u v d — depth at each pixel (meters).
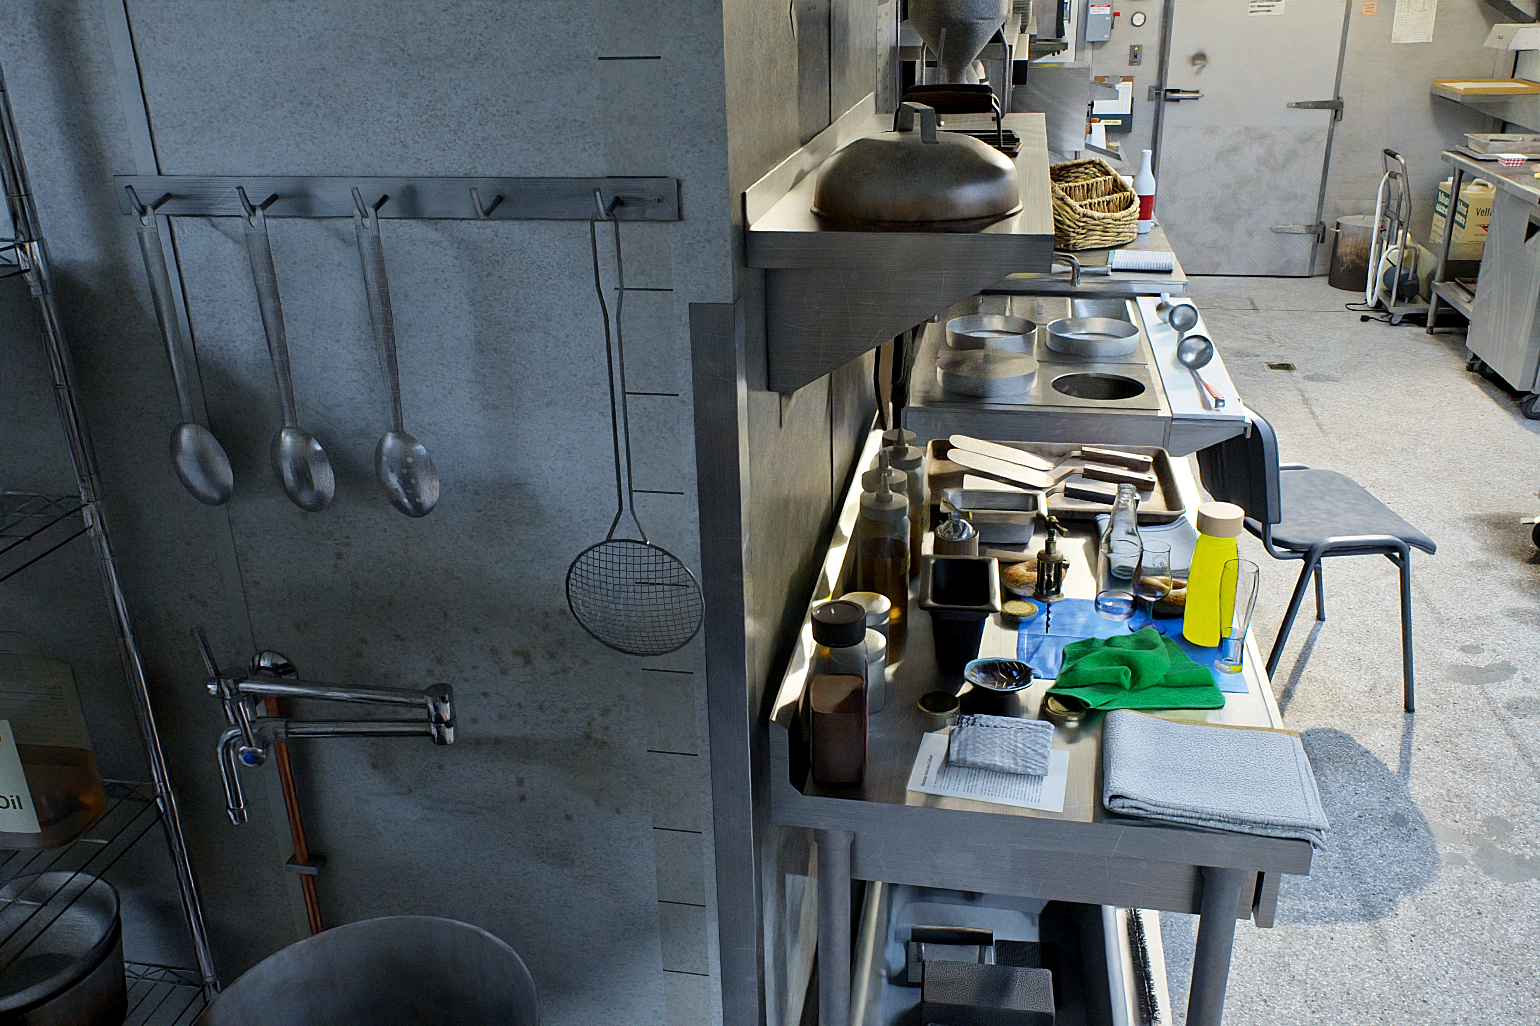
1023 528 2.093
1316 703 3.338
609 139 1.206
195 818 1.644
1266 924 1.535
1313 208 7.642
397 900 1.634
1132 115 7.673
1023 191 1.460
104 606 1.537
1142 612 1.874
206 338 1.370
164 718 1.588
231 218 1.310
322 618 1.484
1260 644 3.633
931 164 1.272
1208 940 1.505
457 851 1.583
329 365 1.355
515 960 1.409
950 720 1.622
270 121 1.262
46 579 1.538
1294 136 7.510
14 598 1.559
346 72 1.229
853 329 1.397
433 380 1.339
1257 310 7.113
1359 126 7.512
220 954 1.733
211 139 1.281
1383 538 3.094
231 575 1.482
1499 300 5.493
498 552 1.405
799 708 1.526
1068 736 1.583
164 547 1.487
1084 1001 2.028
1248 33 7.349
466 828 1.566
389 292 1.309
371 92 1.232
